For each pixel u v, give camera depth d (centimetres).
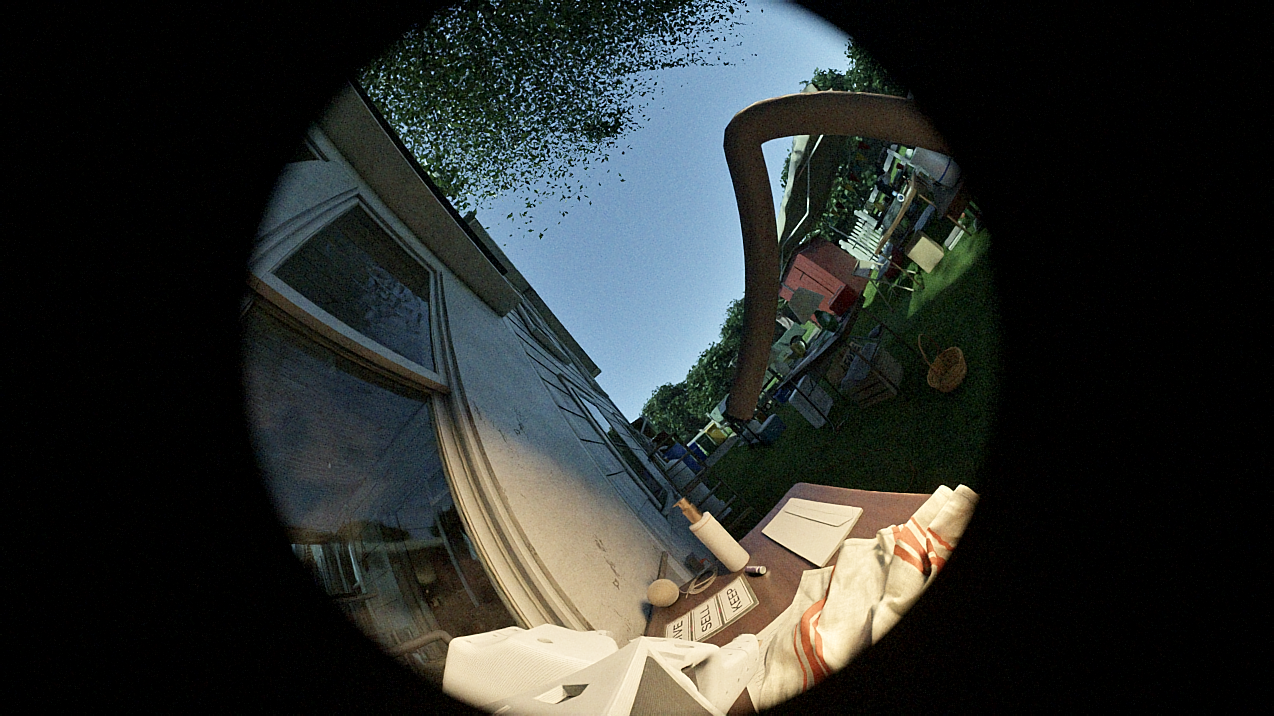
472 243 118.8
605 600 34.0
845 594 9.4
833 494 27.6
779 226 220.1
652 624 29.0
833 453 135.0
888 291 216.9
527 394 102.1
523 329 234.6
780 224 216.6
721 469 474.8
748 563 30.8
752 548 34.7
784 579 20.0
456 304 92.1
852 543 13.6
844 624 6.6
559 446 89.6
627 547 63.2
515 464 53.9
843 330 109.4
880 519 14.1
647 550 71.6
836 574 11.9
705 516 38.9
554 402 137.4
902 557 6.4
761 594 20.4
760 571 25.0
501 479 44.3
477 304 124.4
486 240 283.9
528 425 79.3
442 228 99.9
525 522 39.3
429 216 90.2
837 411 181.2
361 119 32.4
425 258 89.2
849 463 104.3
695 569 89.5
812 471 142.4
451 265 117.9
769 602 17.7
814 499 31.7
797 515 31.5
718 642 15.8
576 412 179.5
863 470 86.6
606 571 44.2
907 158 155.6
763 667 8.0
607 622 28.0
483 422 55.0
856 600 8.0
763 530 36.9
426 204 84.9
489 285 146.1
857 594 8.5
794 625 10.6
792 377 179.0
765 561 27.5
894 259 204.1
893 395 100.0
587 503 69.6
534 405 100.0
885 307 202.2
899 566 6.1
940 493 7.1
